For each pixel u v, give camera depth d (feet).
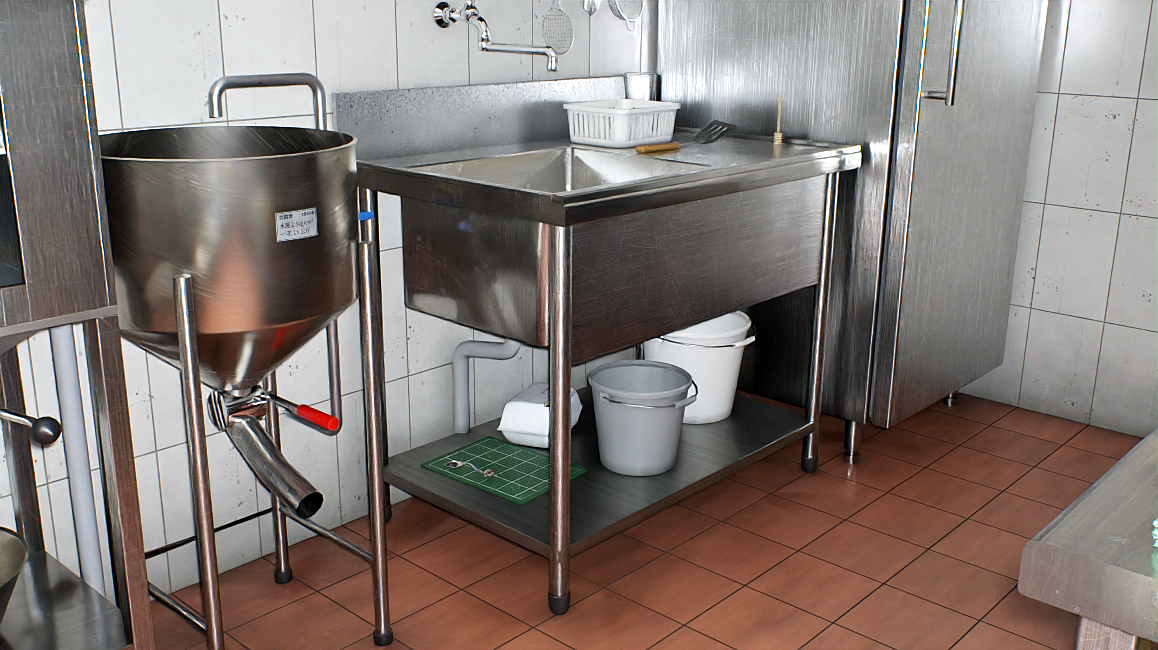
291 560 7.458
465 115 8.005
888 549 7.716
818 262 8.424
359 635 6.591
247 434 5.970
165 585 6.985
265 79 6.140
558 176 8.277
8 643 5.082
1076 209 9.764
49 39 4.299
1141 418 9.744
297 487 5.750
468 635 6.606
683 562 7.500
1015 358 10.412
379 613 6.440
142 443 6.675
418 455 8.053
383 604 6.427
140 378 6.582
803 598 7.066
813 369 8.706
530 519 7.083
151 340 5.354
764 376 9.398
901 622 6.806
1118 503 2.438
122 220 5.120
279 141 6.352
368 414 6.097
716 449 8.232
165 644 6.474
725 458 8.071
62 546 6.426
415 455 8.052
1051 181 9.862
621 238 6.598
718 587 7.185
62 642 5.095
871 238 8.455
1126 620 2.172
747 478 8.838
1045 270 10.056
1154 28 9.057
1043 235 10.005
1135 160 9.356
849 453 9.157
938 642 6.597
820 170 7.880
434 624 6.717
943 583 7.272
